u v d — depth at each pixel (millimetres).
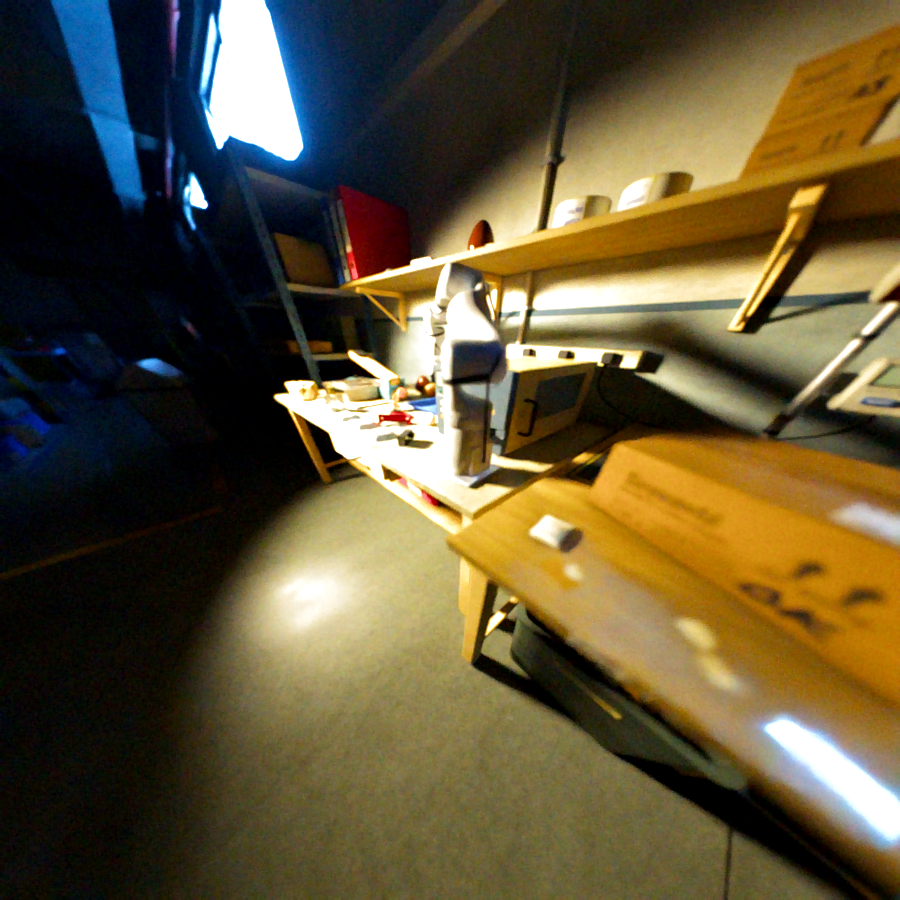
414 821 511
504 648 796
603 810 526
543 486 451
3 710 651
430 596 951
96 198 3977
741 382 620
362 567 1065
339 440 899
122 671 729
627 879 460
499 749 602
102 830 497
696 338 638
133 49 1859
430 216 975
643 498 318
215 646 790
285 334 2452
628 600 257
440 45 683
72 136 2706
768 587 231
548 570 289
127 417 2852
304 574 1030
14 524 1270
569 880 458
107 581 989
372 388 1142
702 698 188
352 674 730
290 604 916
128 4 1602
